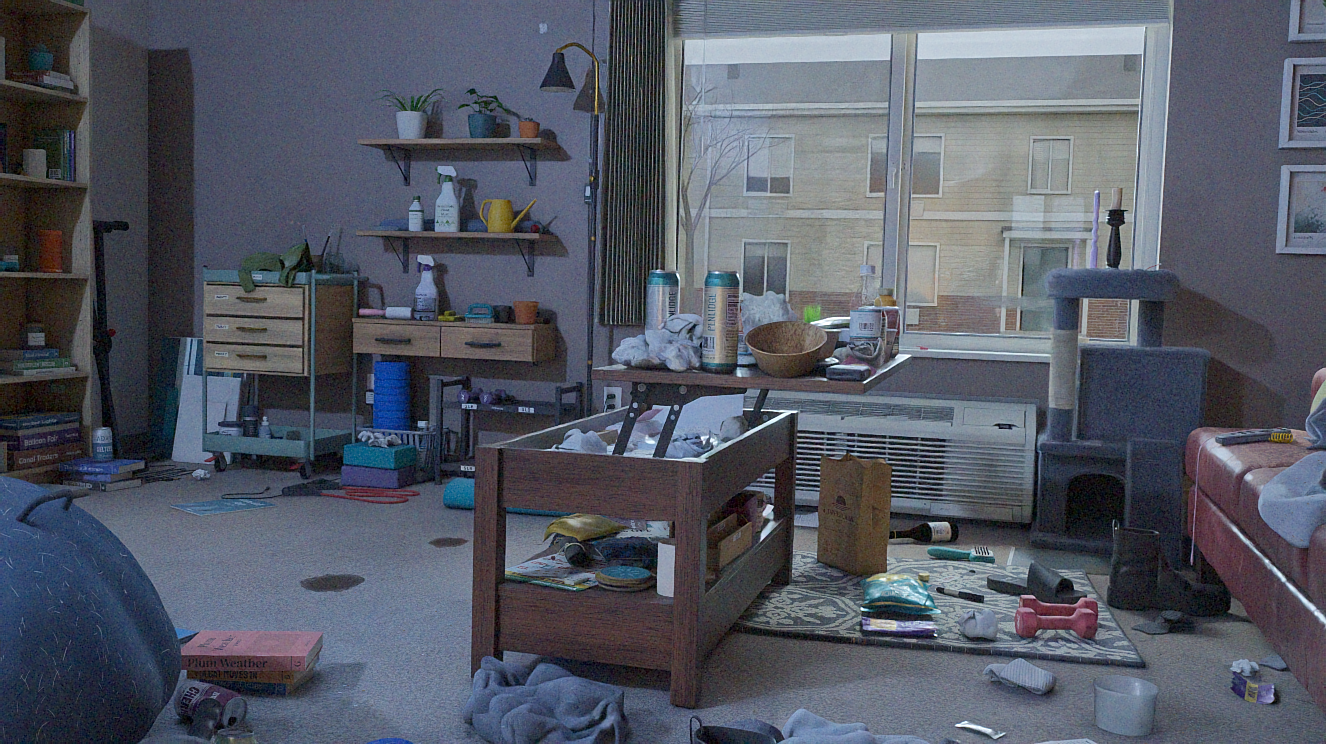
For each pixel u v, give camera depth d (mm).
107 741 1635
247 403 5052
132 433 5106
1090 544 3669
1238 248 3956
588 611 2257
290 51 4894
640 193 4446
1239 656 2639
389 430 4580
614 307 4534
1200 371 3658
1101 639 2711
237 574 3099
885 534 3290
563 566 2472
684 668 2198
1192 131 3973
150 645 1720
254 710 2134
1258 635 2812
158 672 1731
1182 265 4007
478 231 4632
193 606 2789
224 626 2638
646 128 4427
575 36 4550
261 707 2149
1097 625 2705
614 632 2245
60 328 4449
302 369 4495
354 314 4781
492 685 2117
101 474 4251
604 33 4518
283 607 2803
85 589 1610
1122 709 2274
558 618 2275
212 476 4590
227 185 5015
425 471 4594
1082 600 2826
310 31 4863
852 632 2700
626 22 4406
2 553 1557
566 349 4637
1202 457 3043
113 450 4709
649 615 2223
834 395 4278
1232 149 3943
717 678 2385
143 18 5048
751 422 3121
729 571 2484
